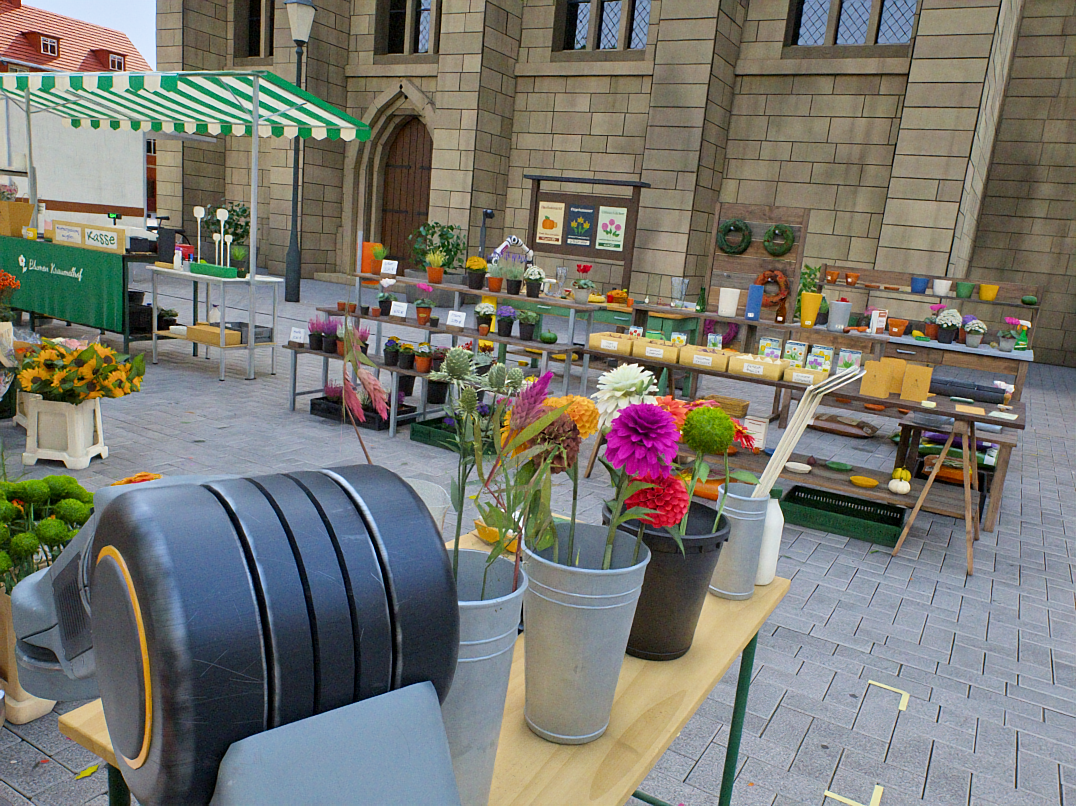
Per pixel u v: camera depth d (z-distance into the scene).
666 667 1.246
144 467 4.183
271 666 0.231
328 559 0.248
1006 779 2.294
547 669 1.005
